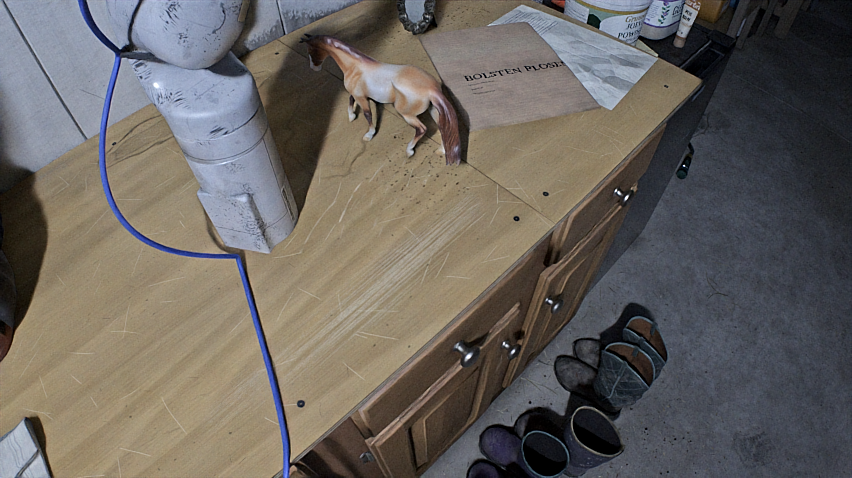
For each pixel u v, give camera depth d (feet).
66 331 1.560
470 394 2.788
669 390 4.258
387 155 2.088
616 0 2.690
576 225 2.191
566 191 1.940
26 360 1.481
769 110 6.974
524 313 2.820
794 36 8.707
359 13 2.931
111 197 1.257
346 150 2.114
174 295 1.659
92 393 1.418
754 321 4.662
